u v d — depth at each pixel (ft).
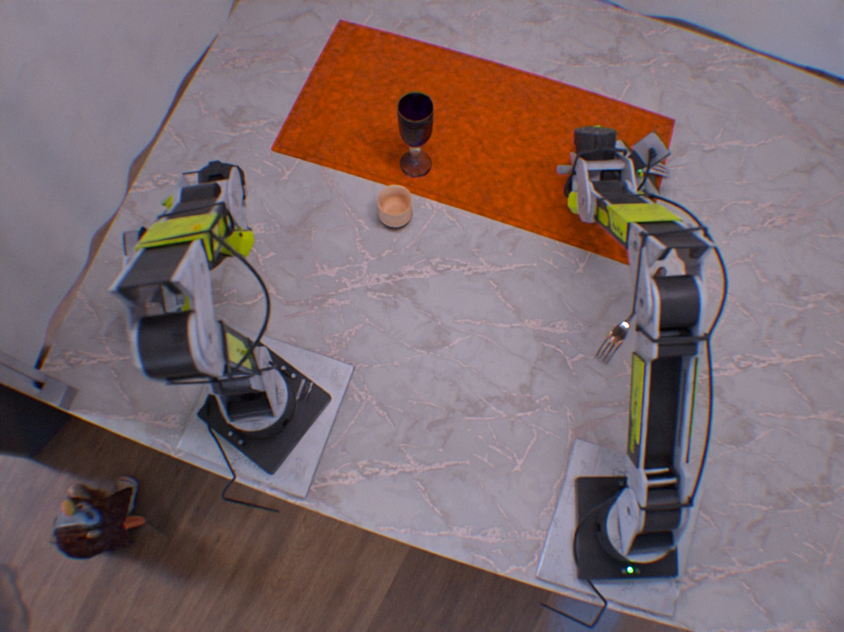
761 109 3.793
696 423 3.180
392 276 3.432
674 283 2.273
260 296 3.398
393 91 3.792
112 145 3.407
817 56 3.810
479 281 3.423
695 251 2.212
